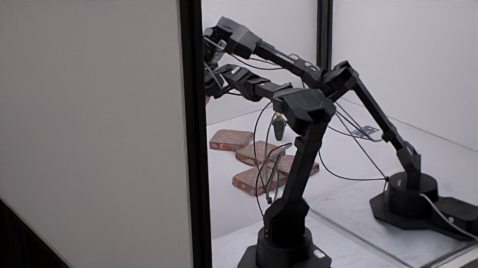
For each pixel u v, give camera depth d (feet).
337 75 6.234
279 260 5.742
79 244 5.866
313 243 6.217
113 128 4.836
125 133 4.715
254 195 7.089
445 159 7.710
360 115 8.799
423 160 7.701
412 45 8.189
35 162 6.197
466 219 6.213
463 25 7.592
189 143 4.183
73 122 5.339
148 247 4.872
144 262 4.981
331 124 8.582
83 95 5.081
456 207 6.394
